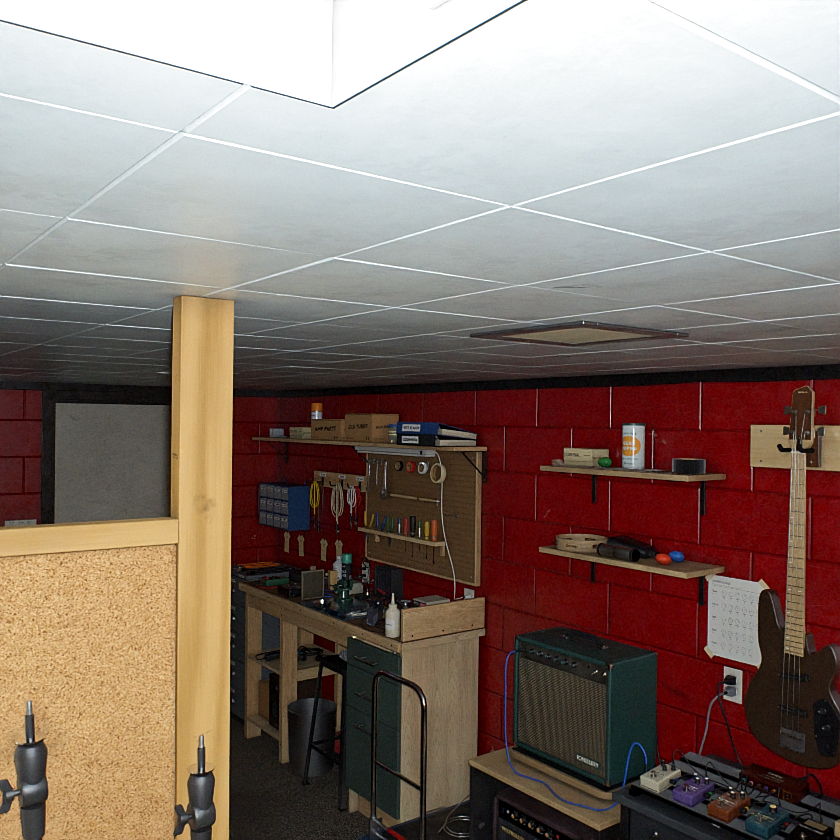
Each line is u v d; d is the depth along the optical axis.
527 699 3.042
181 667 1.304
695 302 1.312
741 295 1.233
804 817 2.291
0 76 0.469
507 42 0.422
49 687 1.193
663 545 3.065
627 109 0.510
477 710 3.834
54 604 1.197
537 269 1.048
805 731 2.493
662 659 3.062
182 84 0.480
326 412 5.020
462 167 0.633
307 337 1.949
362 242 0.904
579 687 2.841
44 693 1.189
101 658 1.237
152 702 1.283
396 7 0.457
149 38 0.444
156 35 0.446
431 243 0.906
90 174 0.661
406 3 0.450
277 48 0.489
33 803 1.081
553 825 2.772
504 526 3.754
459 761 3.772
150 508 4.994
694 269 1.034
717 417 2.890
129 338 2.021
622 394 3.225
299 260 1.013
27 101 0.508
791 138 0.556
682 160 0.608
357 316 1.544
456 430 3.874
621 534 3.222
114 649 1.248
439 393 4.142
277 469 5.501
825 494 2.580
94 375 3.796
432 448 3.853
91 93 0.494
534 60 0.443
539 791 2.801
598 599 3.310
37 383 4.601
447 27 0.421
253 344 2.149
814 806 2.341
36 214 0.794
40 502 4.621
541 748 2.982
